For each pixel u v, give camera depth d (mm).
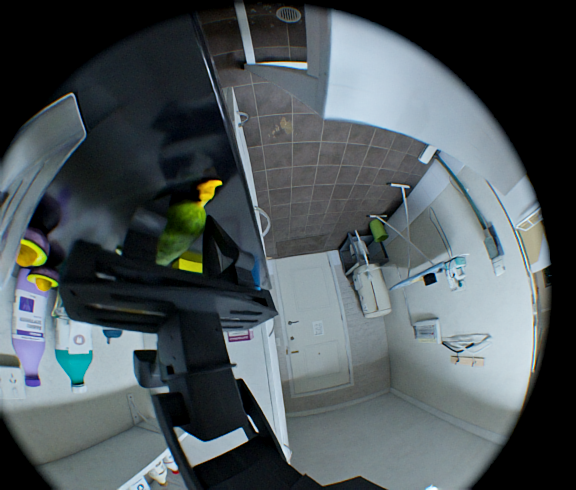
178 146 84
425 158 610
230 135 86
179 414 61
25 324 92
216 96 54
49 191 51
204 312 92
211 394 68
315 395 1955
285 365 2117
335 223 1690
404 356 1558
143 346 603
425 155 587
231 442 465
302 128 651
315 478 704
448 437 391
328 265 2374
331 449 1032
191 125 70
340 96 52
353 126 589
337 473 693
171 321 85
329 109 64
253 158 856
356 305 2179
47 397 120
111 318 65
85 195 84
